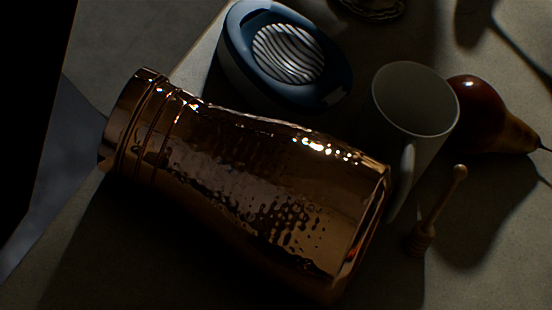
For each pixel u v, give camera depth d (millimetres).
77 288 1116
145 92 1133
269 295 1164
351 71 1287
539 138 1327
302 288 1115
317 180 1093
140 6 2572
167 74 2495
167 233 1171
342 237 1083
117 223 1163
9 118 1973
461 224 1266
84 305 1108
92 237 1148
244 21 1299
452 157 1311
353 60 1348
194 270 1157
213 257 1170
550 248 1280
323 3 1381
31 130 2048
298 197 1090
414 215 1257
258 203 1096
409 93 1260
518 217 1291
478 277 1236
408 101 1266
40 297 1101
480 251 1254
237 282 1162
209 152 1115
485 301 1223
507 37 1429
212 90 1276
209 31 1317
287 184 1093
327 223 1085
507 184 1311
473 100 1264
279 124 1132
